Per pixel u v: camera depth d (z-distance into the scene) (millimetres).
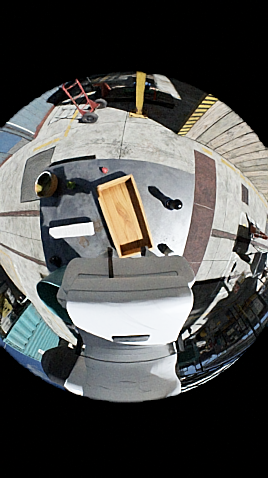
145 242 456
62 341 3137
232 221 1191
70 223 458
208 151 900
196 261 1420
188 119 477
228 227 1229
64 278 126
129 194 403
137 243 459
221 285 1591
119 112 793
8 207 1289
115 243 420
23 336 974
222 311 1974
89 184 406
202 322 2109
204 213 1208
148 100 618
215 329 2705
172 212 424
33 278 1773
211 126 386
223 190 1068
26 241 1485
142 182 396
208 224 1246
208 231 1275
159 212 428
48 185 392
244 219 1141
